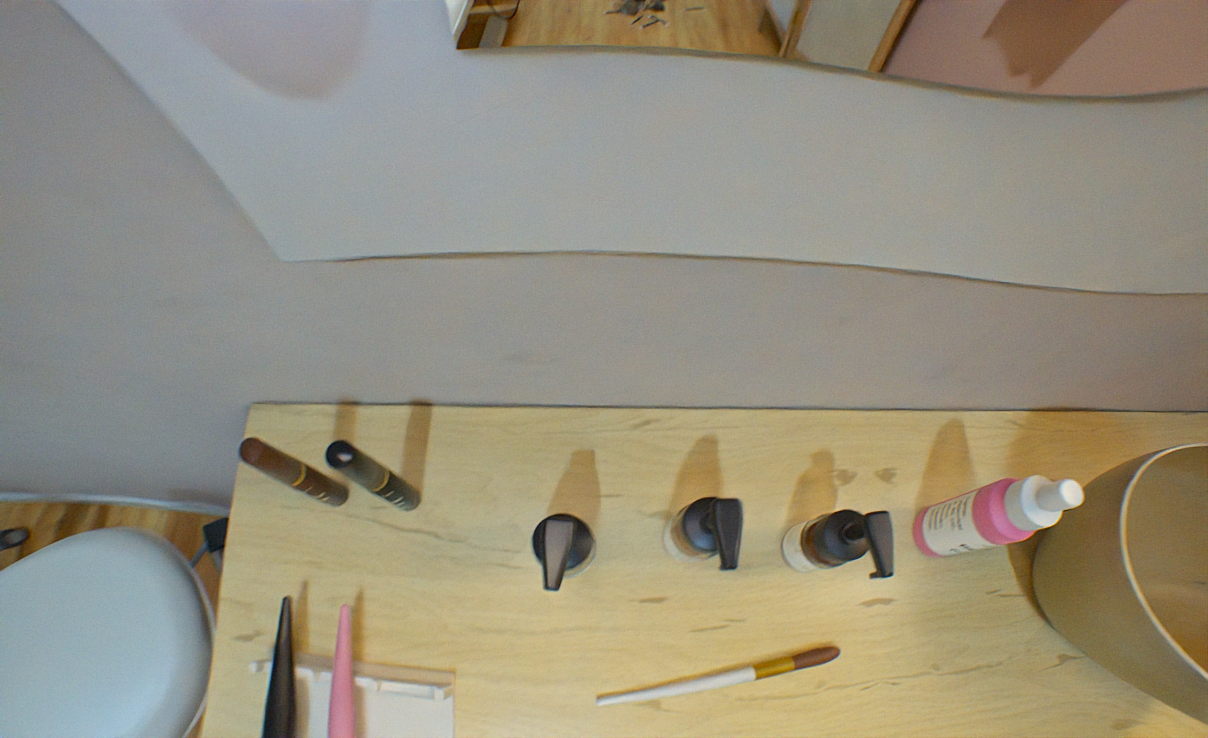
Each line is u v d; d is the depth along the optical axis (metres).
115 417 0.444
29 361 0.318
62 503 1.082
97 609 0.512
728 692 0.317
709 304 0.265
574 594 0.343
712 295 0.257
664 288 0.252
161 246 0.202
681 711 0.312
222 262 0.219
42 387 0.367
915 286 0.239
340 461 0.253
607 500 0.368
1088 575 0.253
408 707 0.306
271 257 0.219
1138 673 0.241
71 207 0.176
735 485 0.373
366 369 0.339
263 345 0.303
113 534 0.563
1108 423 0.394
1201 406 0.394
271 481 0.367
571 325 0.286
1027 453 0.382
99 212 0.179
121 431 0.492
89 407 0.416
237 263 0.221
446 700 0.309
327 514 0.359
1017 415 0.396
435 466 0.375
